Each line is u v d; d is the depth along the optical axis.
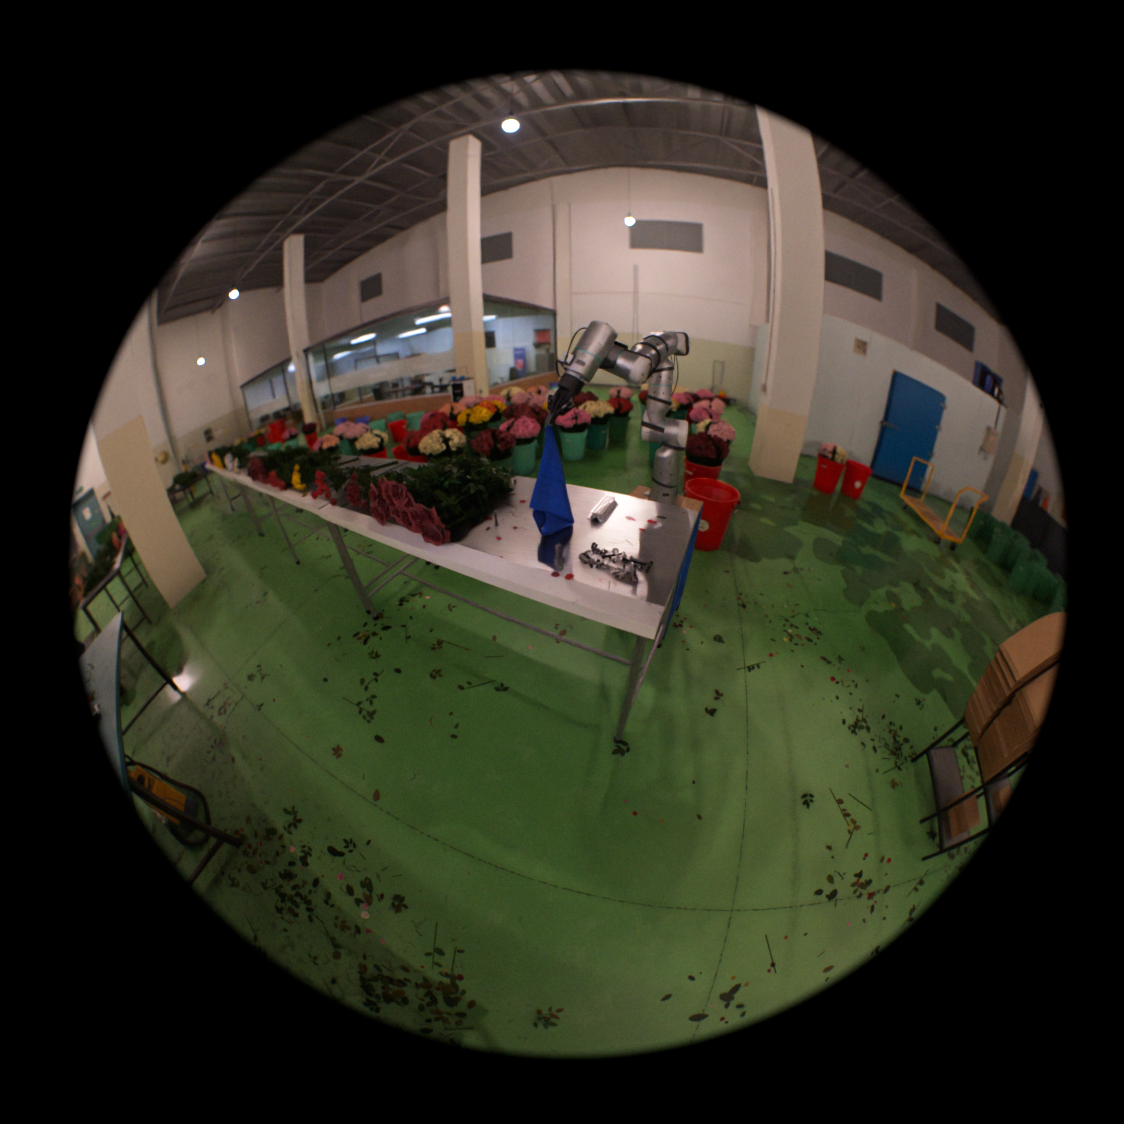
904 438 4.020
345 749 1.254
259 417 9.660
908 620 1.780
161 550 1.724
